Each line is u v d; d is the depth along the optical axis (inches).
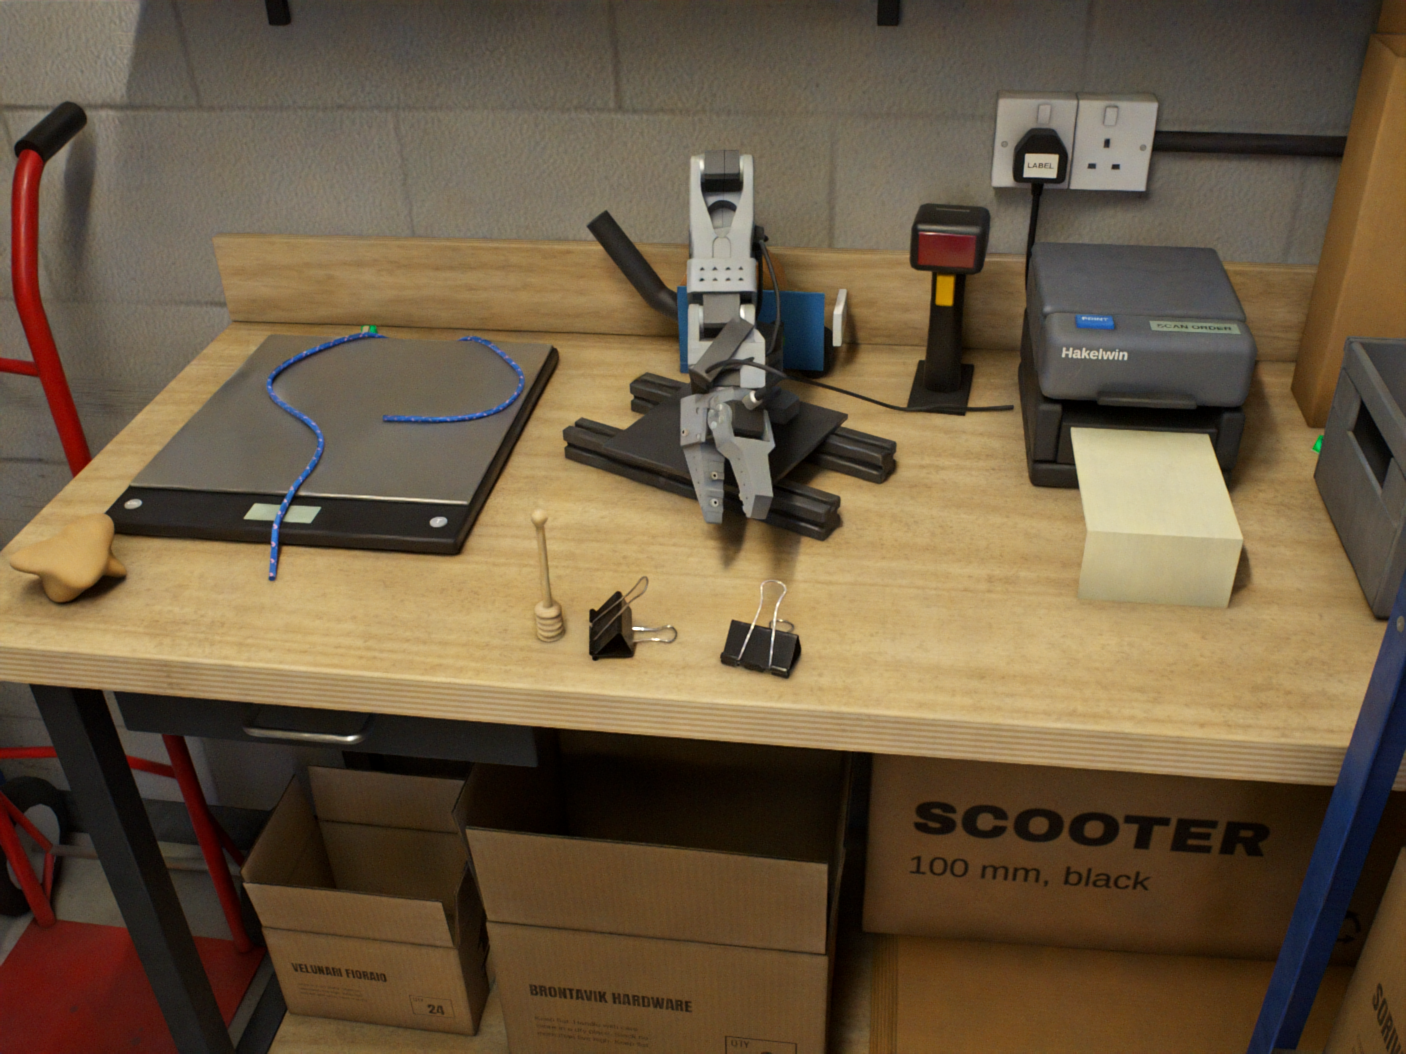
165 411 52.19
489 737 41.73
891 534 43.57
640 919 51.44
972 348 54.75
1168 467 41.84
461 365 52.73
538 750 42.09
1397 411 38.31
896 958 61.42
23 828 72.78
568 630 39.80
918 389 51.56
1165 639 38.63
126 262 59.18
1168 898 58.73
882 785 57.17
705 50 50.49
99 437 64.80
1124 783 55.40
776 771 62.10
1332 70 47.56
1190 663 37.70
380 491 44.97
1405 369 42.47
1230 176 50.19
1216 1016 57.98
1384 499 38.45
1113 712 36.09
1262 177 50.03
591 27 50.62
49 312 61.23
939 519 44.23
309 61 52.91
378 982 58.68
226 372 54.90
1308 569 41.29
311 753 74.88
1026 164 48.88
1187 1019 57.91
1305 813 55.04
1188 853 57.05
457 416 48.77
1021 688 37.03
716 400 39.92
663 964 52.95
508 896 51.73
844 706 36.63
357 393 51.00
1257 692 36.57
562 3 50.28
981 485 45.92
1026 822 57.29
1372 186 43.52
